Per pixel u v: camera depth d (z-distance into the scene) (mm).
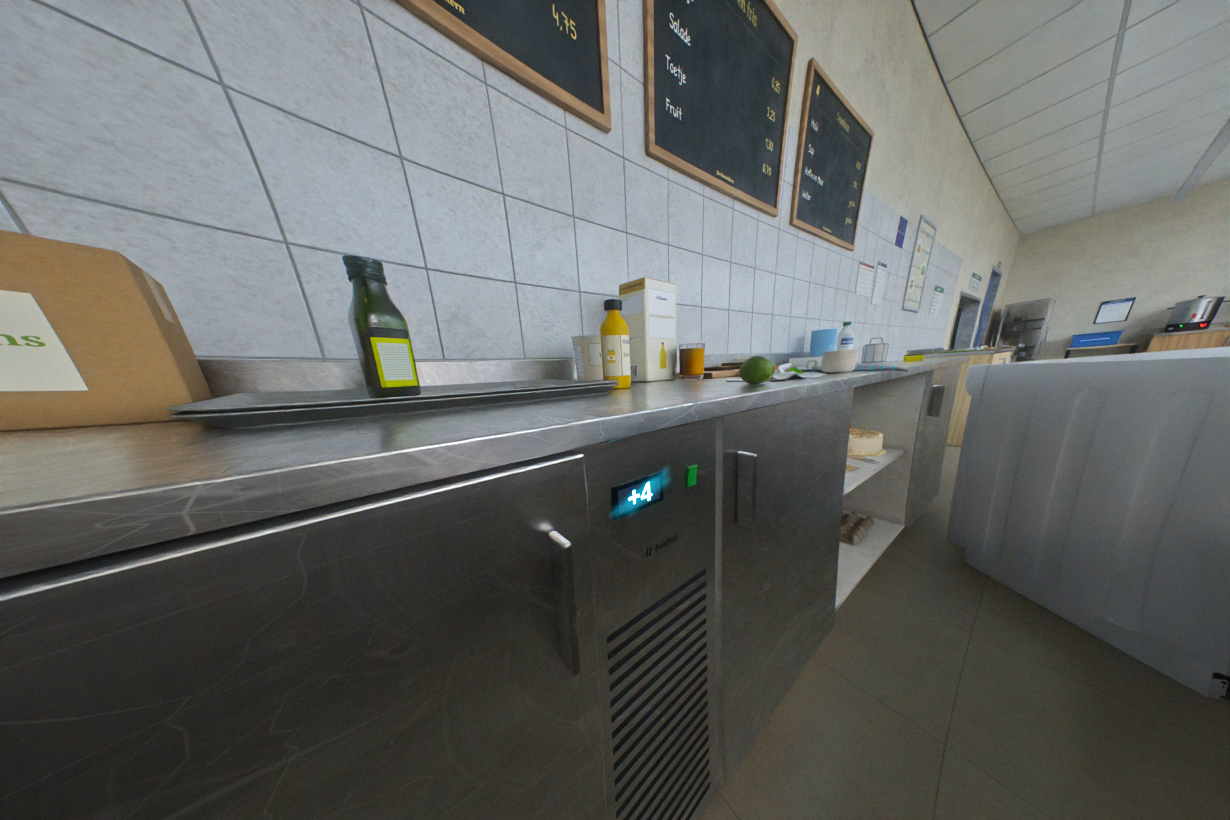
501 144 832
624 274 1111
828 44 1679
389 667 252
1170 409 1051
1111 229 6001
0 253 377
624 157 1055
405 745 268
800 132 1643
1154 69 3037
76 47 538
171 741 200
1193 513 1031
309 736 232
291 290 646
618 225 1071
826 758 841
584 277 1016
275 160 626
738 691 689
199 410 334
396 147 715
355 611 234
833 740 875
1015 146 3642
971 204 3994
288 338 650
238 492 199
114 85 551
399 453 239
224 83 597
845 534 1529
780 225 1677
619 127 1030
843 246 2137
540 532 314
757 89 1391
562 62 893
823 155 1803
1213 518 1009
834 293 2207
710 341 1457
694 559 540
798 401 700
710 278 1397
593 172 993
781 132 1539
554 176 921
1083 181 4700
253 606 205
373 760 257
